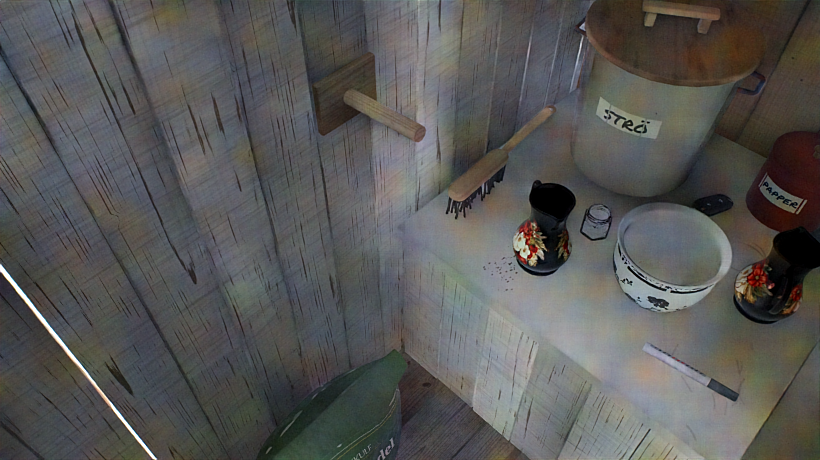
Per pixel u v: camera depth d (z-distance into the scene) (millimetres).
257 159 802
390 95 933
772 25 1128
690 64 997
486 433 1392
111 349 798
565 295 1062
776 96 1195
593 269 1096
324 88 801
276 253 939
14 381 713
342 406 1113
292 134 825
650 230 1067
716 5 1106
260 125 774
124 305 773
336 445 1103
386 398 1150
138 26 591
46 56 546
